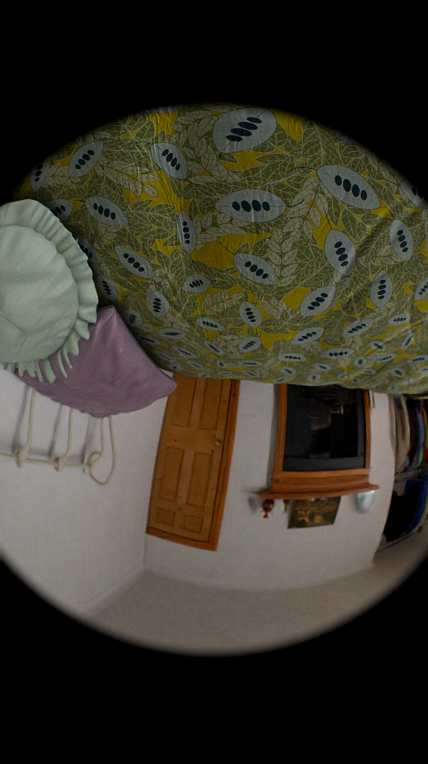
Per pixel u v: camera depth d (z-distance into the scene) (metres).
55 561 0.333
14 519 0.248
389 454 1.323
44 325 0.248
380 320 0.256
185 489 1.578
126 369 0.466
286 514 1.346
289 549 1.168
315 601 0.530
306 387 1.807
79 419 0.798
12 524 0.221
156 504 1.537
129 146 0.057
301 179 0.094
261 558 1.172
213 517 1.427
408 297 0.177
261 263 0.225
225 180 0.117
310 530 1.219
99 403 0.541
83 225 0.169
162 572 1.146
